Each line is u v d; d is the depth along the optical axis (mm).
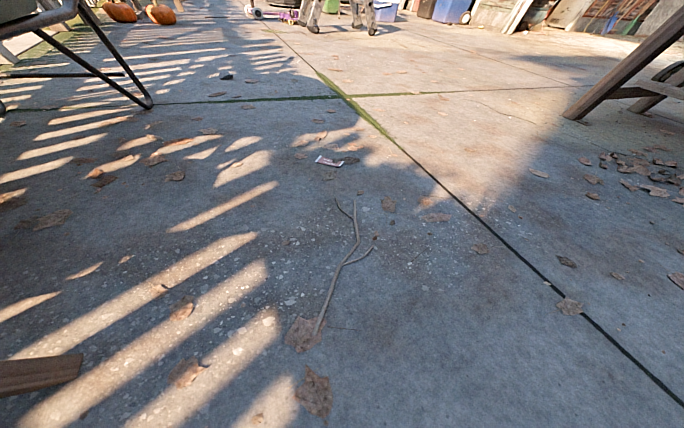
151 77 1098
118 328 360
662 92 1029
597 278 497
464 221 586
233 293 412
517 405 332
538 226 595
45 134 706
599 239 579
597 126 1113
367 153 776
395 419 311
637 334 418
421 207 610
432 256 502
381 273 464
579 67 2080
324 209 576
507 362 370
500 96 1317
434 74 1532
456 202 635
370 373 345
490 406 329
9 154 627
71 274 413
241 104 967
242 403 310
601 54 2716
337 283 441
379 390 331
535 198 676
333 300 417
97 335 351
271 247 486
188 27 1949
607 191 731
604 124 1139
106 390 308
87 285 402
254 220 534
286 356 351
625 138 1038
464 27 3471
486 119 1064
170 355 341
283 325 382
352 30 2510
